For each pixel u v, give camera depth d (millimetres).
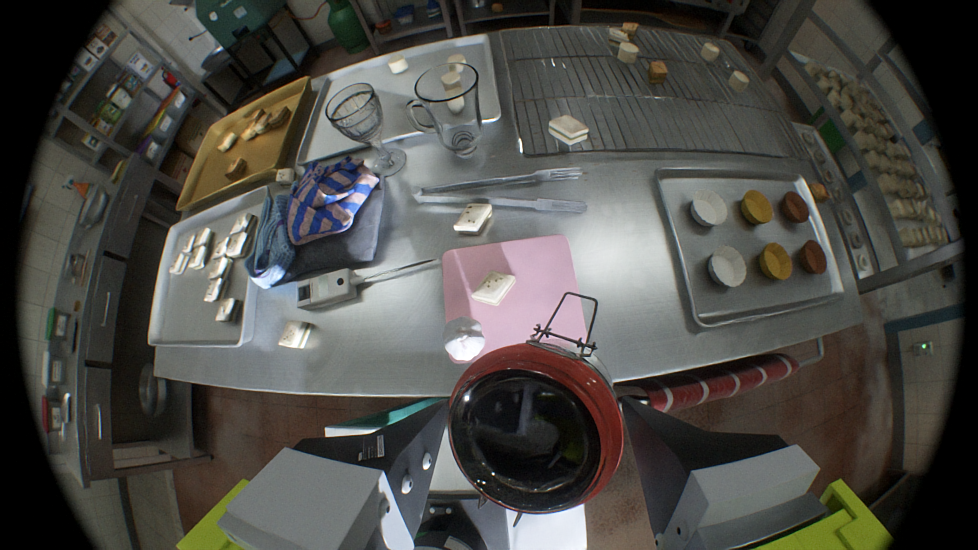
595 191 388
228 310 386
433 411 112
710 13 1678
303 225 344
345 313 384
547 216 386
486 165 420
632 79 443
